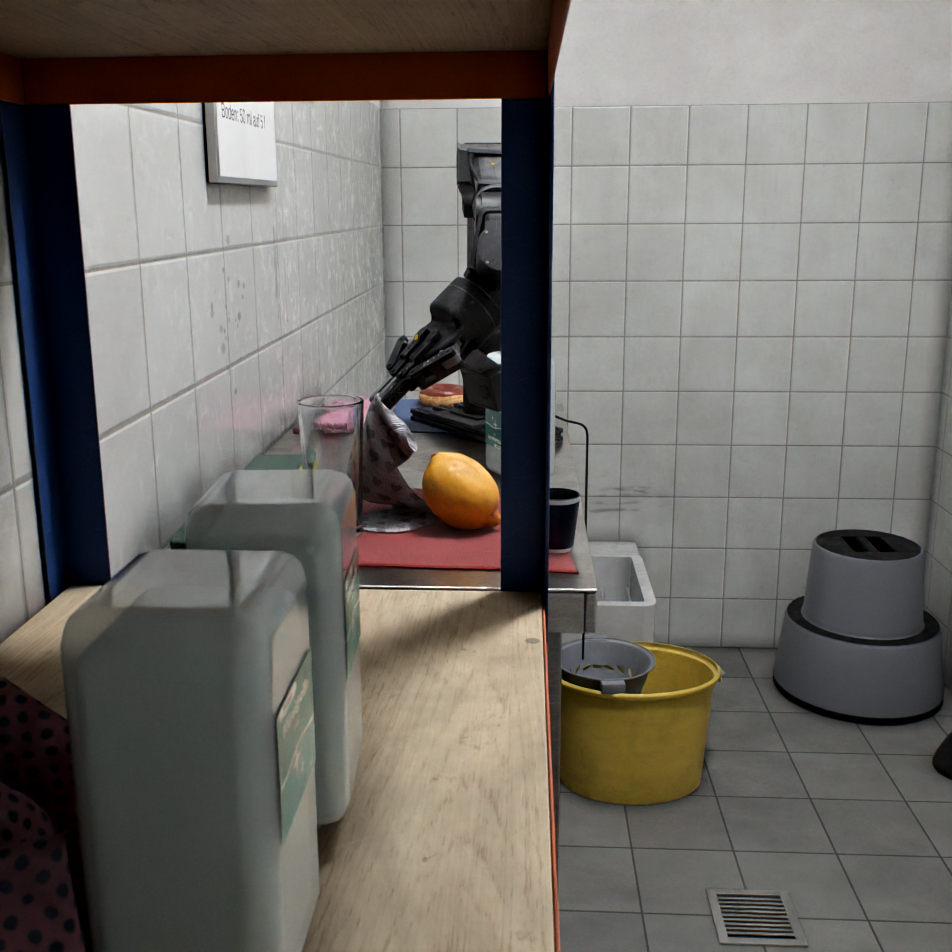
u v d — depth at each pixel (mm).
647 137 2764
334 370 2139
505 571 863
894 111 2713
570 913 1924
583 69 2736
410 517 1220
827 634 2652
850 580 2622
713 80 2723
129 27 657
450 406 1883
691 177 2780
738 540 2994
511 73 773
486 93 778
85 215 926
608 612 2536
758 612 3038
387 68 778
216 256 1319
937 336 2834
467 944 451
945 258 2787
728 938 1851
